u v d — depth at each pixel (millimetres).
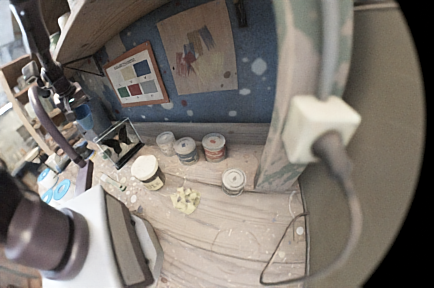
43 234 53
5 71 348
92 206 154
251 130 334
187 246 181
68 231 87
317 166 135
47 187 408
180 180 344
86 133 692
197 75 364
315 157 74
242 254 132
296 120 95
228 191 245
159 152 484
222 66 313
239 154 354
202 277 114
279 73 117
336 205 59
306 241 83
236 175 253
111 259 82
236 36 253
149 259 141
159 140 442
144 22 322
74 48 297
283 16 69
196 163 382
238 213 211
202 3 232
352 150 57
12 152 1053
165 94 462
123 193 349
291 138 106
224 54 291
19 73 535
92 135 638
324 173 110
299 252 76
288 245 102
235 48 273
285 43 84
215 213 231
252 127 326
